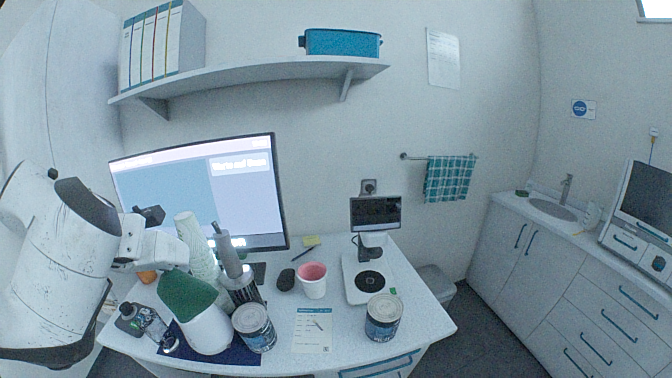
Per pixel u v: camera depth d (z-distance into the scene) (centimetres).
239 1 48.7
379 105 75.9
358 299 51.9
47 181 5.3
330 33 46.6
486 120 88.4
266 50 59.6
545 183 101.0
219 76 47.4
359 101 73.9
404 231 101.4
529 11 65.2
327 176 82.4
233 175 42.0
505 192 108.3
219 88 60.8
